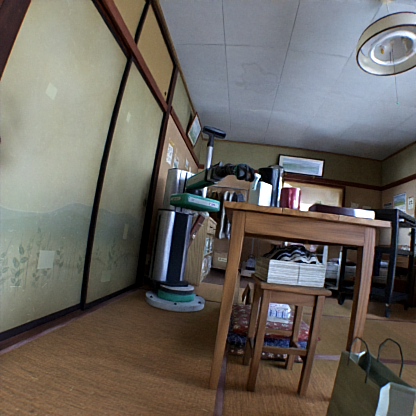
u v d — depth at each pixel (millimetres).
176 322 1469
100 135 1417
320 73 2280
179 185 2039
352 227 804
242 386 842
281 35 1888
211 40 2083
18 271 910
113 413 600
